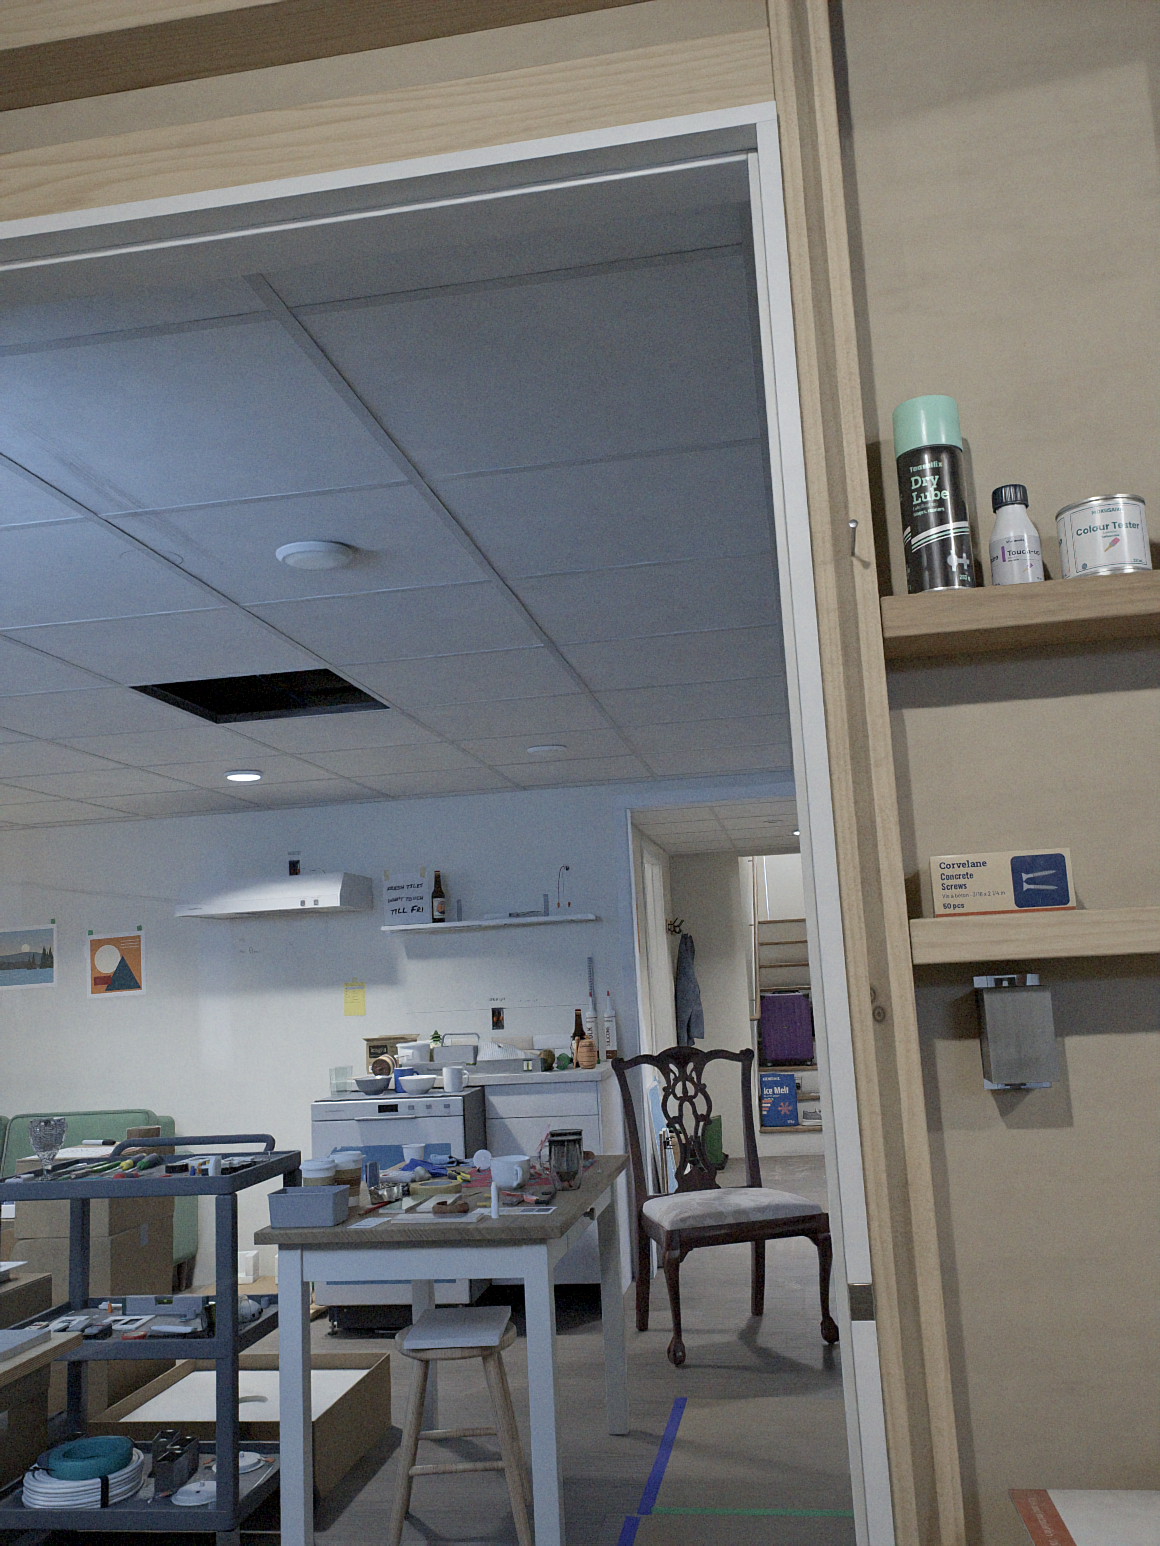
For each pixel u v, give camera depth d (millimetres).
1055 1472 1121
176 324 1762
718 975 9562
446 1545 3104
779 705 4483
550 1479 2844
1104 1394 1123
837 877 1117
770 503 2542
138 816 6319
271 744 4711
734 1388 4156
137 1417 3673
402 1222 3003
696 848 9347
